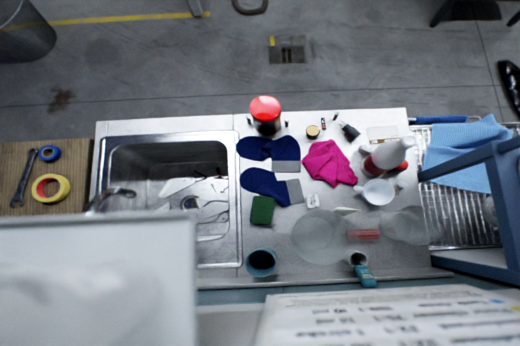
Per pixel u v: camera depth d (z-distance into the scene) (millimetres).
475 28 2019
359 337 348
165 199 1090
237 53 1966
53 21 2028
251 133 905
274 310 483
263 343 344
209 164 1120
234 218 845
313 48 1976
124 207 943
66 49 1975
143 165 1070
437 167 813
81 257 284
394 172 859
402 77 1928
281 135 904
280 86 1910
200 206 1073
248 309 521
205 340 380
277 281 712
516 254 547
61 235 288
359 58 1959
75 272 198
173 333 269
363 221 846
